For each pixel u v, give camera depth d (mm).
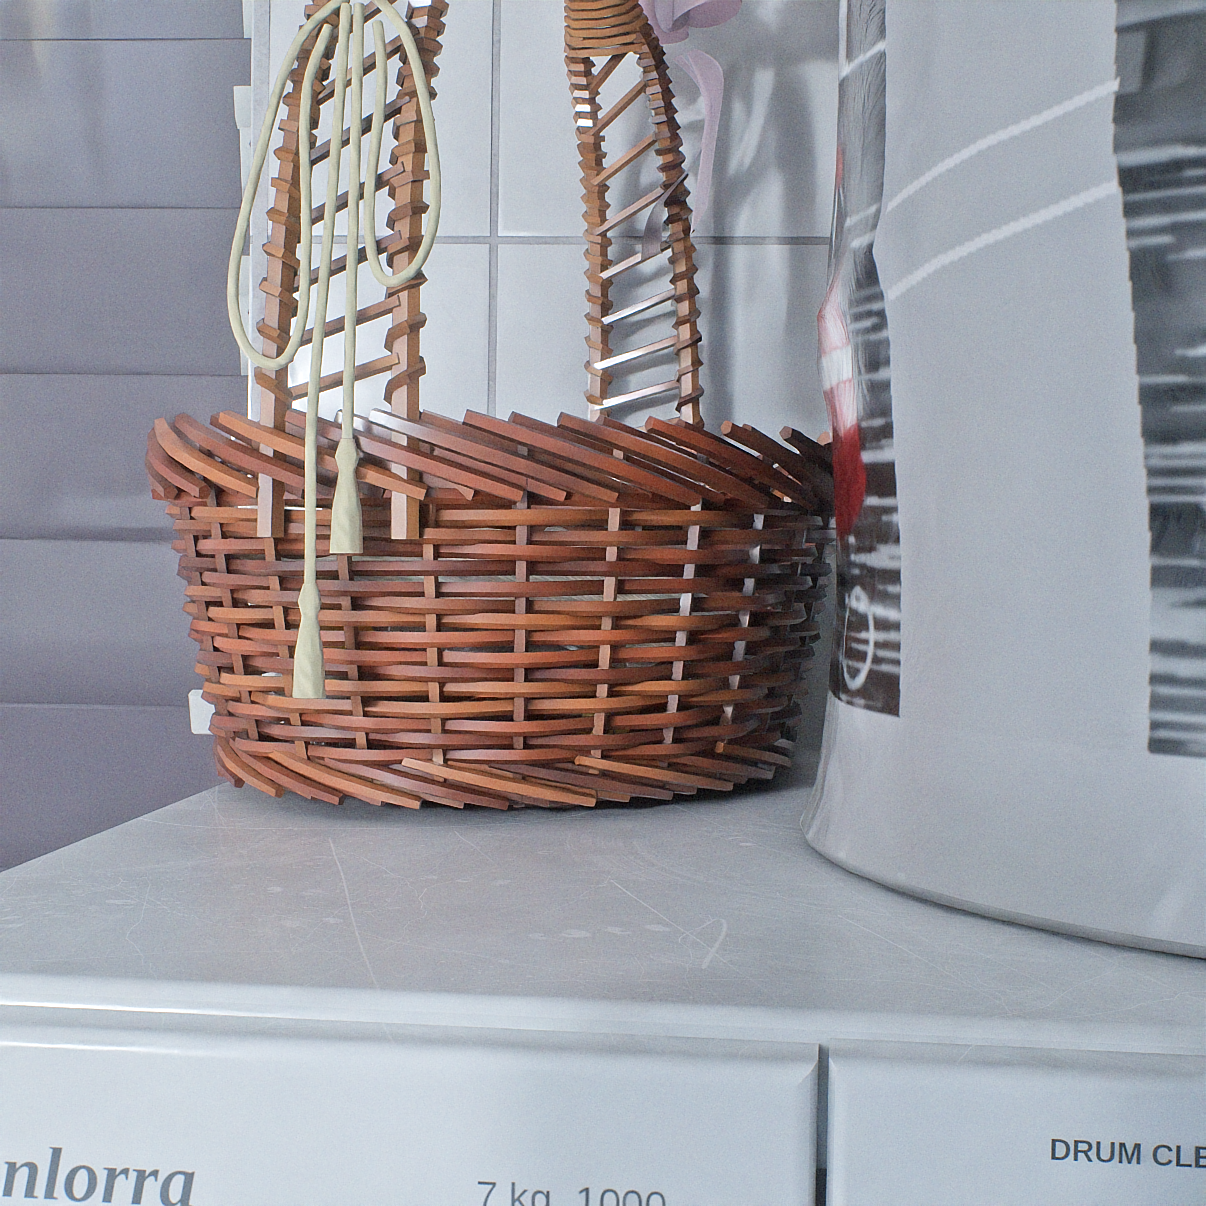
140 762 1013
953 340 469
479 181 866
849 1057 349
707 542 609
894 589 499
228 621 605
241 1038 362
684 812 619
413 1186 356
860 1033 362
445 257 868
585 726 595
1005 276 451
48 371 1023
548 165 863
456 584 573
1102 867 428
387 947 415
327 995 376
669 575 601
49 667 1024
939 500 474
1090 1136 340
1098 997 380
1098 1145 339
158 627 1013
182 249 1001
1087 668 434
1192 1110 338
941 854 469
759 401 859
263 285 571
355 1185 357
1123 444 428
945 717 471
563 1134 352
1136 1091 339
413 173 560
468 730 583
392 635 576
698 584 602
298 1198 359
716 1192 349
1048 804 439
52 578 1012
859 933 437
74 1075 363
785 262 856
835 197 564
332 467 559
